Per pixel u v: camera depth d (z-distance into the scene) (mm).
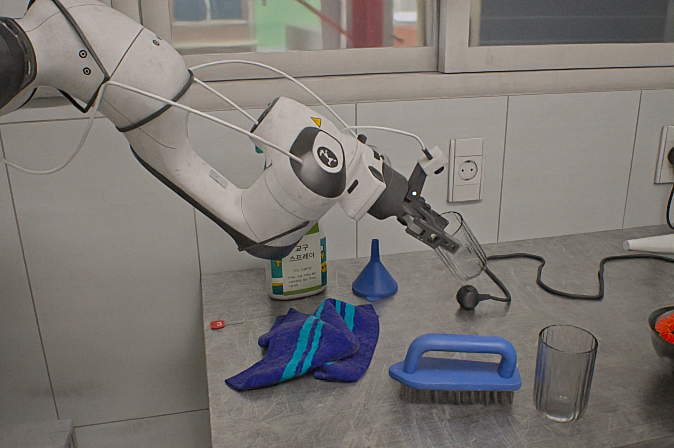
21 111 976
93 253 1078
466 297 969
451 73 1158
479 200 1216
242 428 717
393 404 756
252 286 1080
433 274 1114
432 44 1175
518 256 1183
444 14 1118
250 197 787
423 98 1130
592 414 726
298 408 752
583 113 1205
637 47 1216
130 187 1055
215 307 1007
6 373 1113
